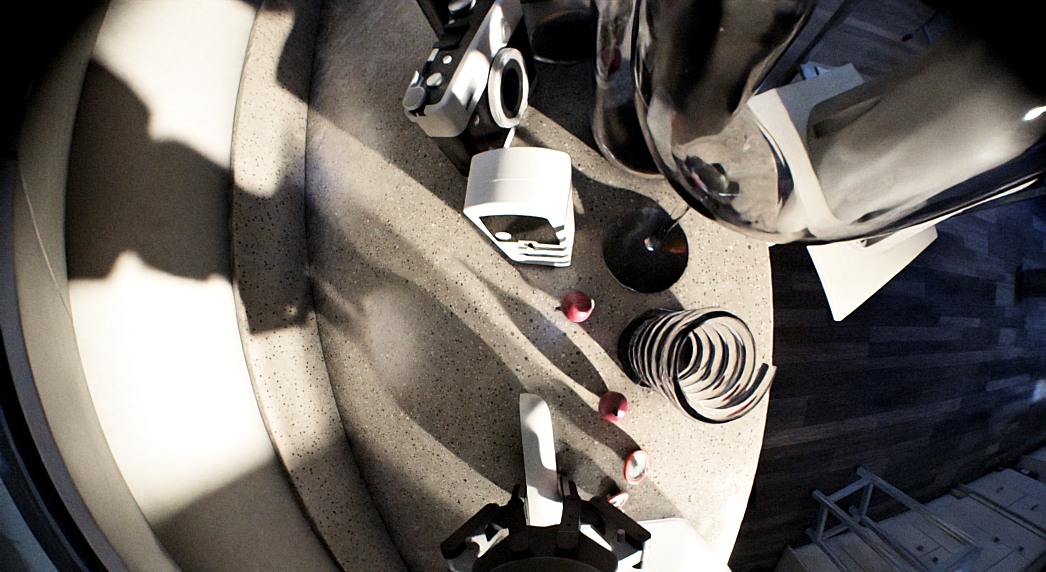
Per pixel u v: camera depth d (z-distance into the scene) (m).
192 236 0.099
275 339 0.185
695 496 0.206
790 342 0.836
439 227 0.183
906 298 0.553
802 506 1.019
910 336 0.591
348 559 0.238
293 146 0.158
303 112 0.152
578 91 0.125
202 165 0.086
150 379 0.083
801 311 0.783
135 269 0.062
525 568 0.087
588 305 0.162
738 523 0.204
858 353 0.734
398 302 0.210
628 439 0.204
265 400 0.174
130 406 0.068
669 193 0.142
